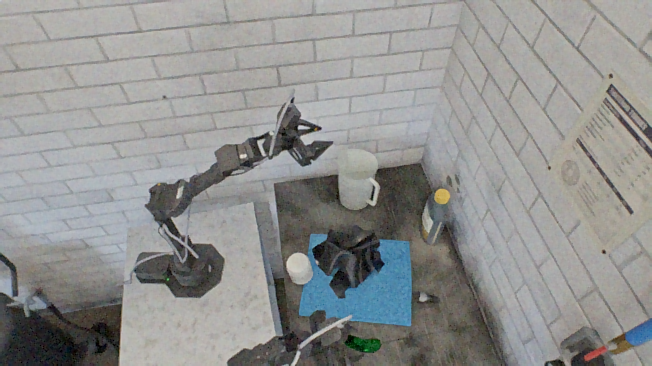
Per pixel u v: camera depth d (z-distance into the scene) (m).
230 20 1.068
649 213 0.641
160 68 1.142
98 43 1.054
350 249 1.377
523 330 1.068
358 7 1.102
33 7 0.957
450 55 1.276
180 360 1.254
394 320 1.264
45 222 1.577
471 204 1.273
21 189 1.416
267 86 1.255
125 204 1.576
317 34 1.144
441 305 1.297
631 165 0.663
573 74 0.766
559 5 0.777
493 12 1.004
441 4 1.138
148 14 1.018
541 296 0.967
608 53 0.680
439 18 1.172
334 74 1.263
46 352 1.679
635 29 0.623
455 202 1.394
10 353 1.494
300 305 1.293
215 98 1.256
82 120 1.234
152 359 1.256
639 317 0.690
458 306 1.295
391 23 1.158
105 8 0.988
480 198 1.208
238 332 1.306
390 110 1.427
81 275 1.926
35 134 1.244
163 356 1.262
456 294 1.320
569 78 0.778
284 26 1.108
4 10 0.951
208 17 1.051
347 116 1.414
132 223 1.679
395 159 1.648
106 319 2.169
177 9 1.021
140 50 1.089
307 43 1.161
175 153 1.410
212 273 1.422
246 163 0.966
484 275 1.251
